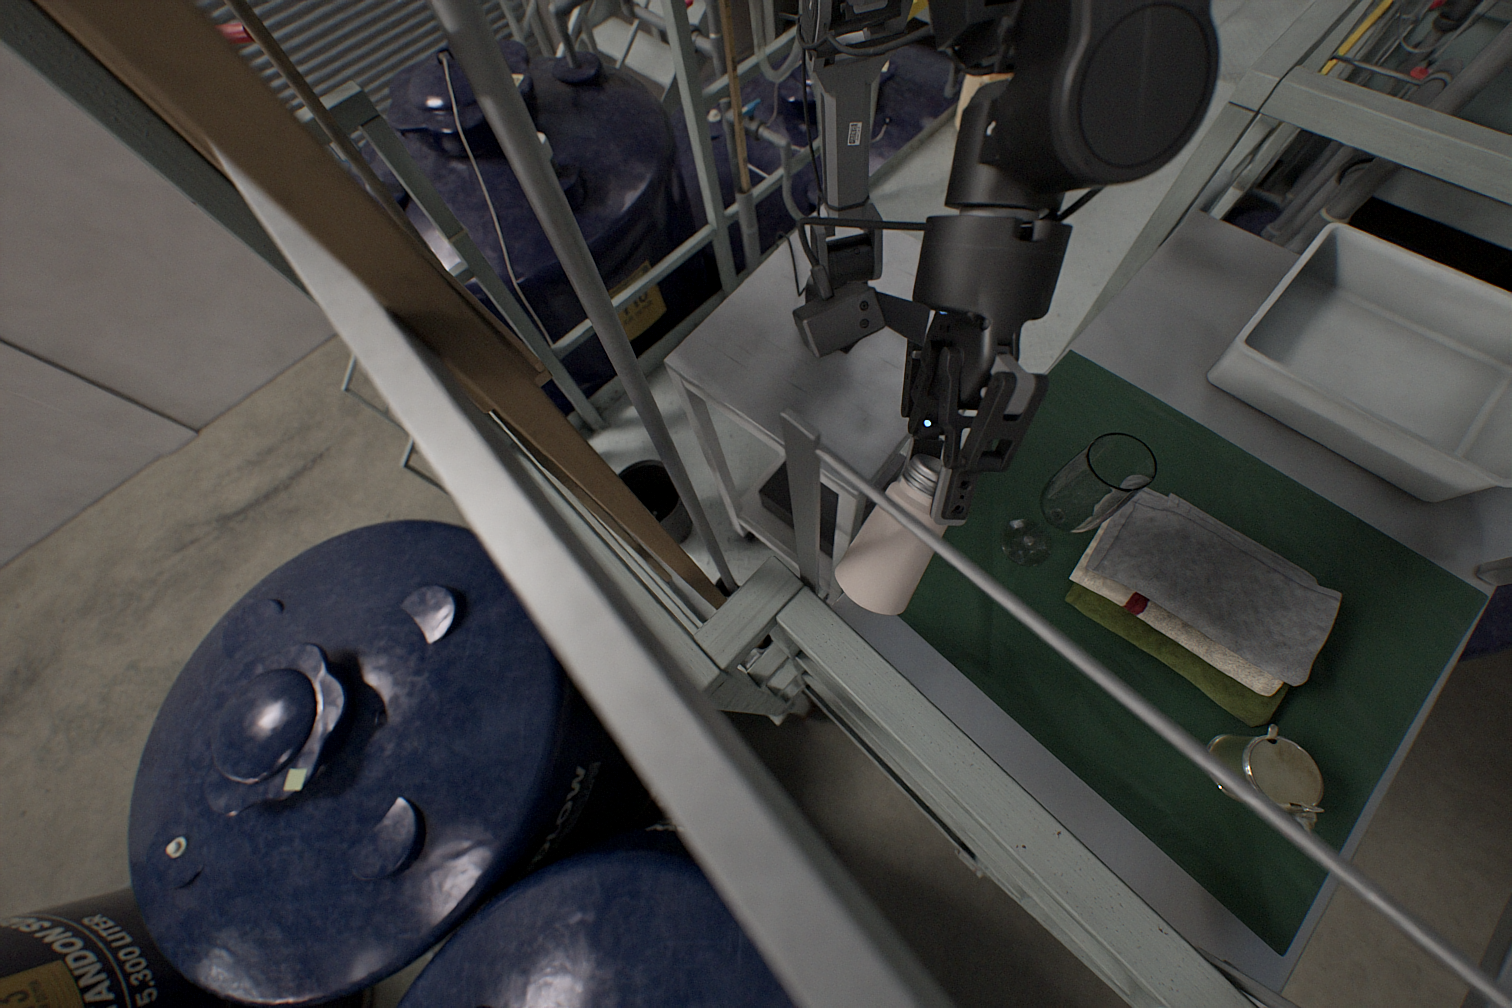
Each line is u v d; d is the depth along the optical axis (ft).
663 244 5.359
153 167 0.843
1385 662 1.761
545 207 0.960
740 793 0.315
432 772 6.465
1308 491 2.011
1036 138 0.691
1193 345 2.313
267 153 0.381
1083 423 2.210
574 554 0.390
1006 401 0.854
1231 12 7.769
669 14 3.667
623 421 5.881
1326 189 3.803
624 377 1.414
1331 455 2.061
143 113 0.800
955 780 1.265
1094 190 0.838
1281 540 1.948
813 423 2.430
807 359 2.577
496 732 6.785
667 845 6.916
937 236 0.908
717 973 5.596
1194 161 2.515
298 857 6.122
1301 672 1.617
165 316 15.721
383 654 6.926
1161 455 2.121
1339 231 2.207
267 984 6.069
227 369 17.620
